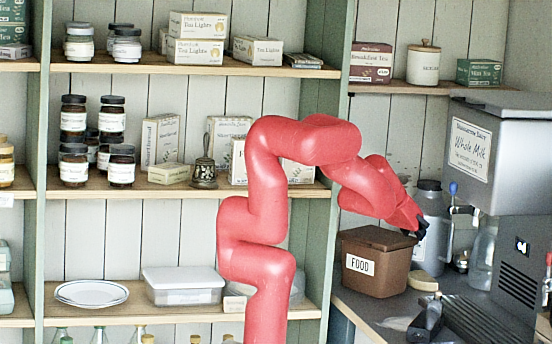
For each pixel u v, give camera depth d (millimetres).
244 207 2507
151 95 3217
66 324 2964
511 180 2838
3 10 2924
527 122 2816
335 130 2452
